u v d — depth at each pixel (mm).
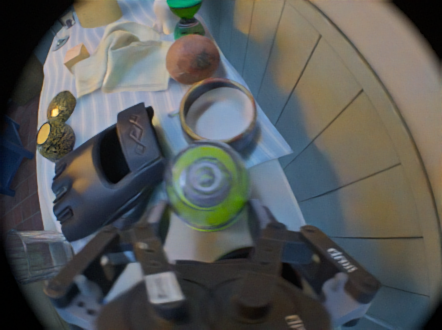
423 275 169
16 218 1000
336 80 239
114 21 320
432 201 147
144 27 292
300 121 381
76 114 271
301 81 319
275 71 383
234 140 214
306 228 112
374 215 261
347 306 65
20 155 976
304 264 111
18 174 1073
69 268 64
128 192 213
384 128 194
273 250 85
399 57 132
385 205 232
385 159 210
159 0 245
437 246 141
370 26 143
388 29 124
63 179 208
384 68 159
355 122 241
